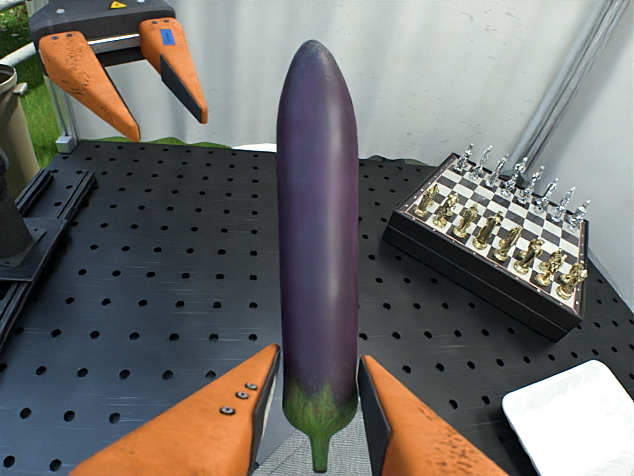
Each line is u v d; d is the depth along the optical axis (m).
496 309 0.545
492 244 0.565
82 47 0.207
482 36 0.660
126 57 0.260
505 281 0.516
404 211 0.593
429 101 0.776
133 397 0.362
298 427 0.133
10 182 1.544
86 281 0.461
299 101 0.182
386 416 0.101
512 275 0.515
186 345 0.420
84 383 0.362
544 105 0.808
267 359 0.135
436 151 0.850
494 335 0.505
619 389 0.420
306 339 0.139
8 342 0.375
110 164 0.670
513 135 0.835
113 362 0.386
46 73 0.228
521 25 0.653
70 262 0.479
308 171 0.167
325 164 0.168
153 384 0.377
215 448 0.072
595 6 0.634
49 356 0.375
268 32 0.643
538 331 0.518
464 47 0.687
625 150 0.633
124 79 0.654
